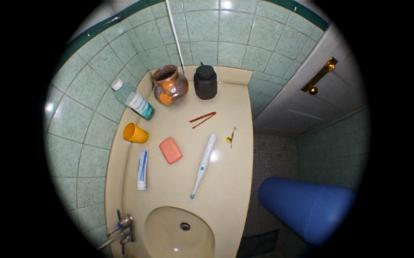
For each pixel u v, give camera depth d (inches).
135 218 8.43
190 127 13.69
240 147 12.39
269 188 29.78
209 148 11.44
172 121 14.16
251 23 6.32
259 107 23.31
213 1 4.57
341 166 12.82
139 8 4.05
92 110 6.09
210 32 8.41
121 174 10.40
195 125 13.78
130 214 8.60
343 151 13.27
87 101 5.20
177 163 11.90
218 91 15.96
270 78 13.74
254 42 8.62
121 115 10.97
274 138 45.15
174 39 9.38
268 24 5.74
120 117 10.80
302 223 9.06
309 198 11.82
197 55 12.10
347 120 12.35
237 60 12.07
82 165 4.57
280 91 15.80
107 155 8.50
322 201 8.06
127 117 11.91
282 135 43.58
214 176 11.18
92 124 6.25
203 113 14.44
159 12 5.35
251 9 4.71
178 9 5.39
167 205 9.77
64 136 2.77
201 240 10.84
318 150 26.39
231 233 7.94
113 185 8.42
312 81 10.50
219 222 8.76
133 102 9.72
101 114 7.45
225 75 15.04
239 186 10.53
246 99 15.21
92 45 3.35
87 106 5.32
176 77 10.50
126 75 10.20
